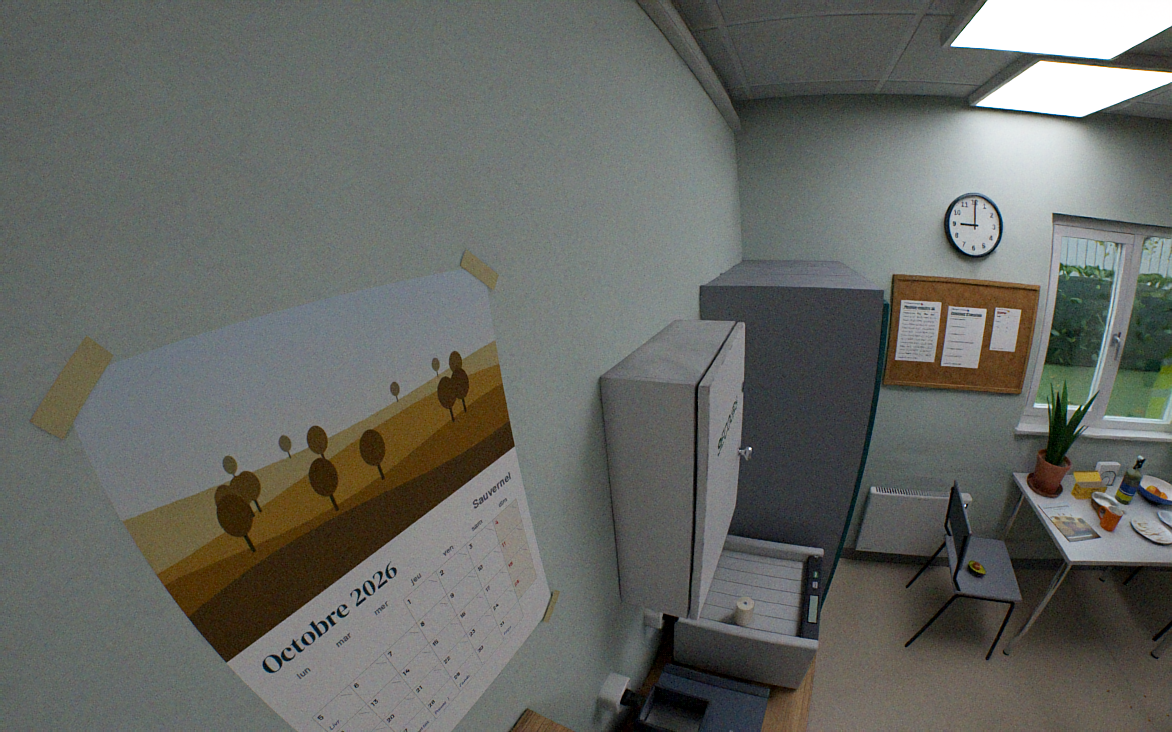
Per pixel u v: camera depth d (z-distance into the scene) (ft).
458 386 1.018
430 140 0.848
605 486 1.894
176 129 0.355
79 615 0.234
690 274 3.089
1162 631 2.158
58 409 0.249
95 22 0.197
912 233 4.669
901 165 4.423
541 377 1.367
